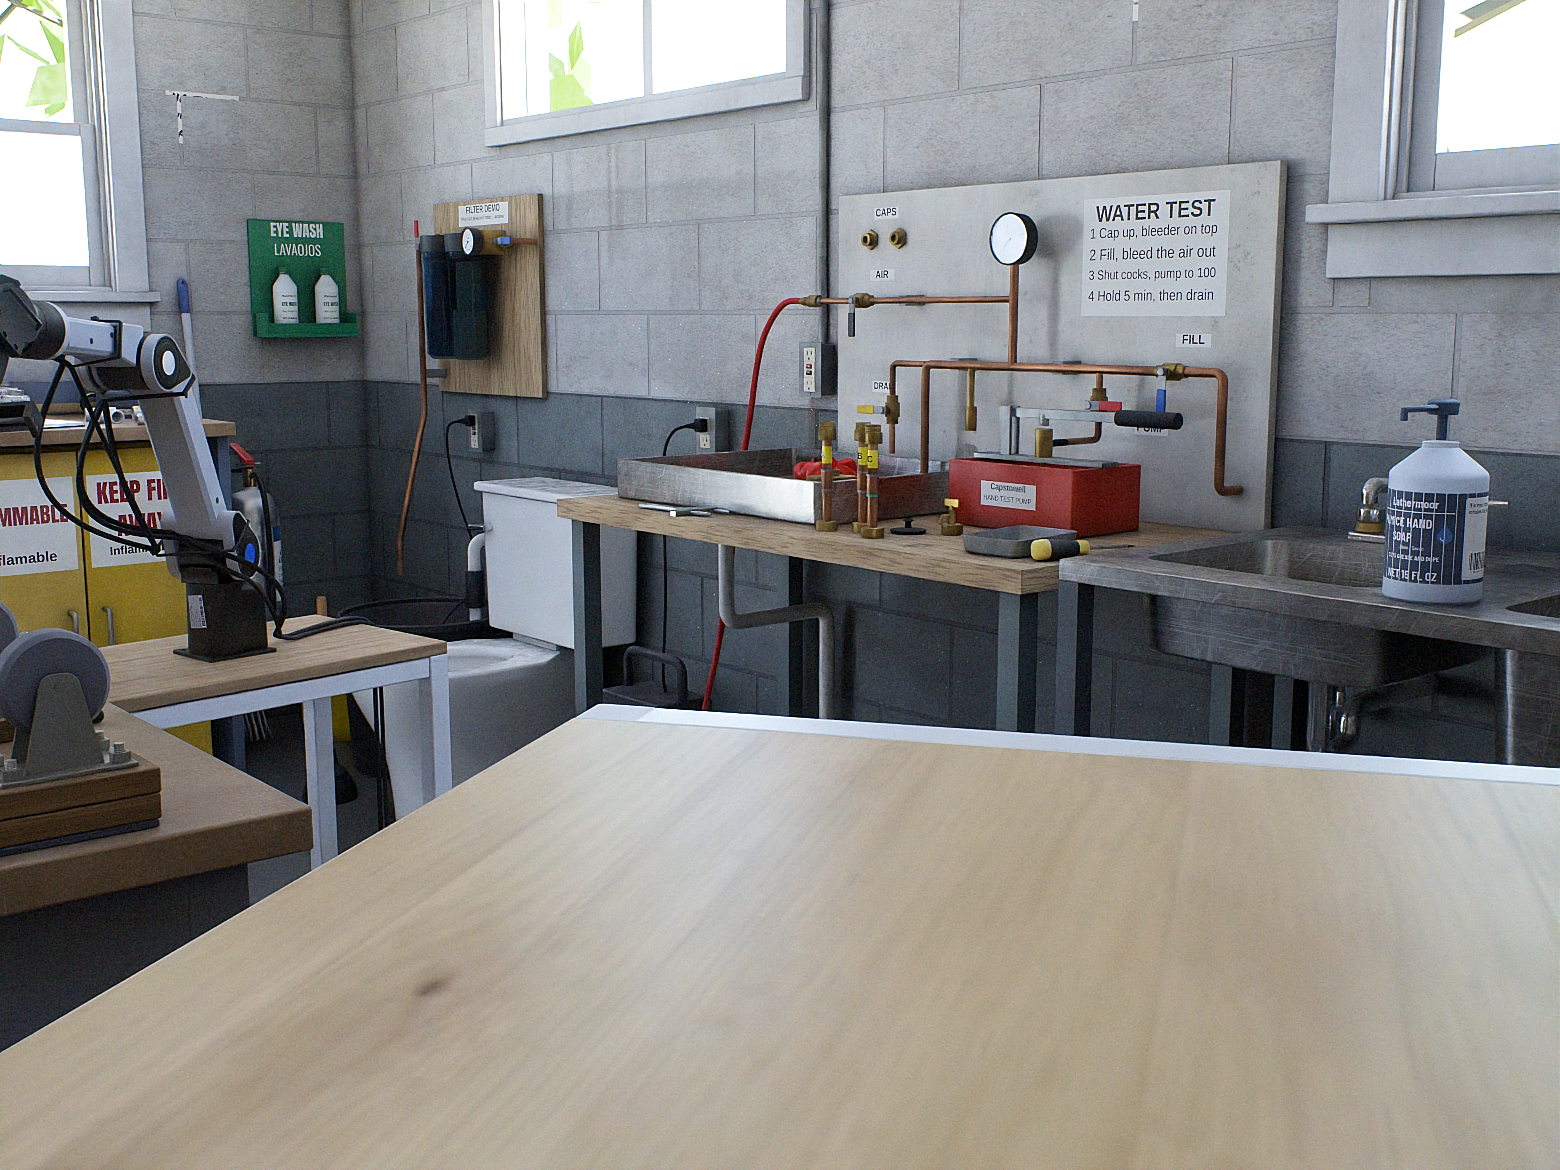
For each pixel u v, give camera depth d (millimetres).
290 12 4848
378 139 4904
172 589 4207
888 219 3272
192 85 4693
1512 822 398
